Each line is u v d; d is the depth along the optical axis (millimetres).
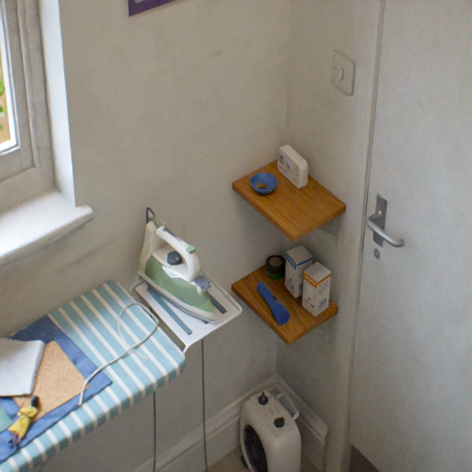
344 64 2766
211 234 3058
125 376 2501
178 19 2632
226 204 3050
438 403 2893
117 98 2596
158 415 3229
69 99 2493
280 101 3033
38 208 2637
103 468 3146
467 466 2871
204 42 2727
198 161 2893
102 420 2414
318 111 2939
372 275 2964
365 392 3175
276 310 3072
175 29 2638
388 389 3070
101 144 2620
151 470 3286
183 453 3372
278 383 3577
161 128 2743
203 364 3196
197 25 2685
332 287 3149
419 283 2801
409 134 2652
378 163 2790
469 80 2423
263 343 3469
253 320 3377
